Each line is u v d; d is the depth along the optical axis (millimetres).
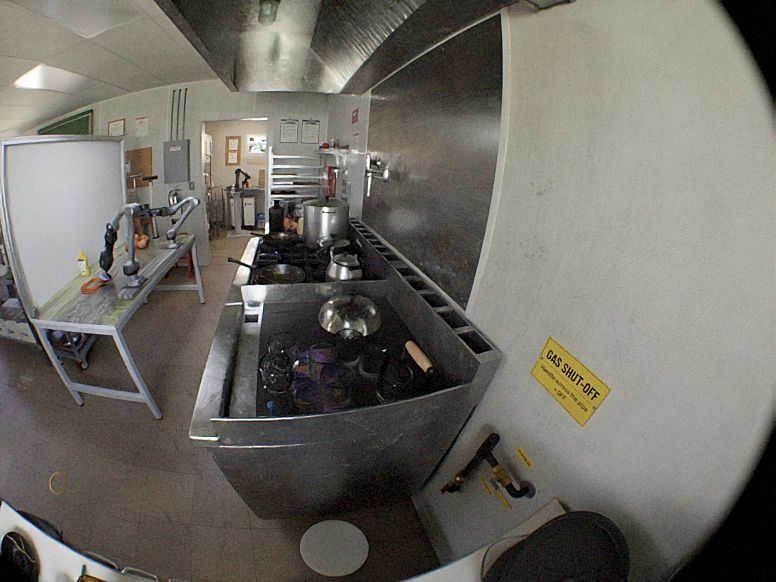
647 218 230
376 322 897
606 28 179
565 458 331
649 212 225
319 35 1237
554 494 317
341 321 860
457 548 563
